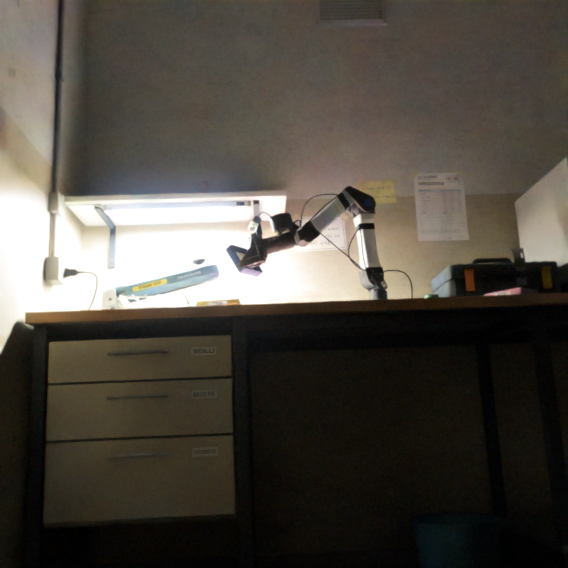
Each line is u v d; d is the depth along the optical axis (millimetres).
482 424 2513
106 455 1829
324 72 2814
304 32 2852
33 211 2048
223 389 1919
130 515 1834
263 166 2709
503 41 2879
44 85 2201
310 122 2760
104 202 2352
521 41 2882
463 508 2442
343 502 2431
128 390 1909
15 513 1815
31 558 1800
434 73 2832
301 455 2462
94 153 2694
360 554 2382
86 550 2302
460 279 2218
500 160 2755
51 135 2259
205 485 1859
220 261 2614
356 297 2603
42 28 2201
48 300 2165
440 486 2457
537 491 2466
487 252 2664
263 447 2464
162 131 2726
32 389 1899
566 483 1897
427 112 2791
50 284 2192
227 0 2872
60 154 2358
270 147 2729
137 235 2625
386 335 2514
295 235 2191
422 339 2515
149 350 1897
